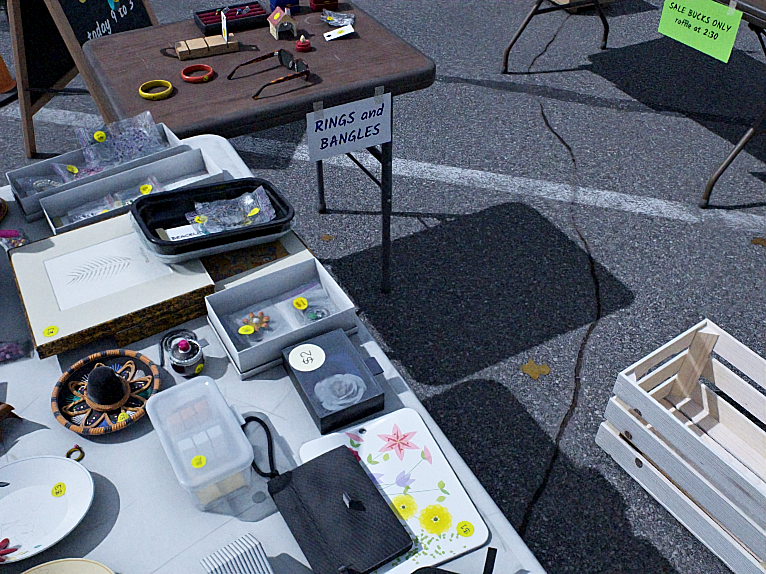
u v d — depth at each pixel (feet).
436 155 9.185
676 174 8.879
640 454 5.777
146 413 3.072
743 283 7.345
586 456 5.766
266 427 2.999
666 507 5.351
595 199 8.463
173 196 3.787
